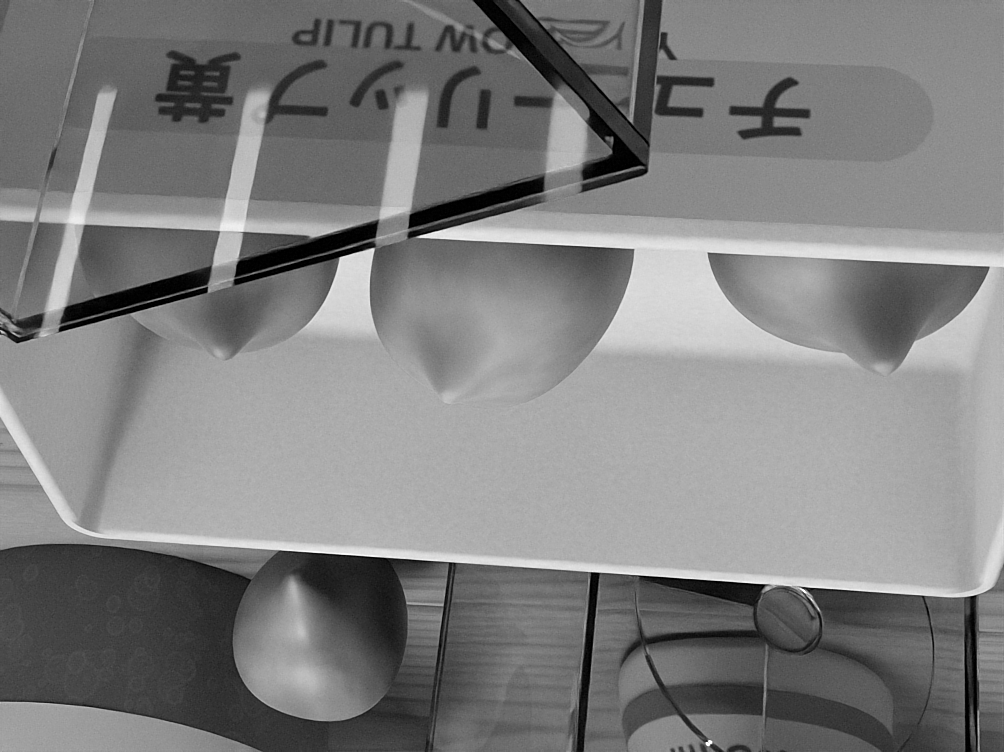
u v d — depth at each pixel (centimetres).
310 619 41.3
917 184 24.2
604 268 28.8
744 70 25.2
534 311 28.2
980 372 33.0
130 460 34.3
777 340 34.2
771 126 24.8
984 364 32.5
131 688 44.0
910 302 26.6
